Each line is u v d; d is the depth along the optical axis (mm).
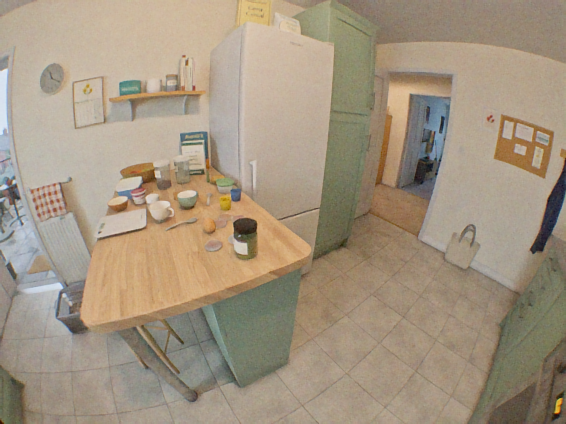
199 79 1280
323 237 1806
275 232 719
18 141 595
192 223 737
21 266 1023
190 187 1079
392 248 2109
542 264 661
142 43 943
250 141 1003
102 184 1124
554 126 722
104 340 857
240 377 762
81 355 671
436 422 475
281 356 890
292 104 1058
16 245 1235
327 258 1960
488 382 537
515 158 1169
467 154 1620
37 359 416
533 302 569
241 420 637
